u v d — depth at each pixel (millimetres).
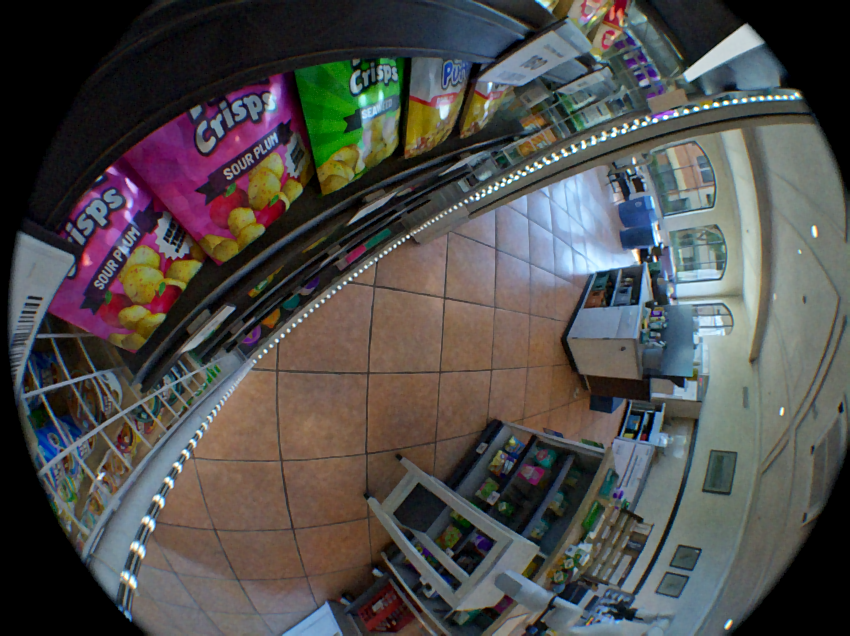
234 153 125
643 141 411
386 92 197
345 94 163
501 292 1819
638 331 1726
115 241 73
